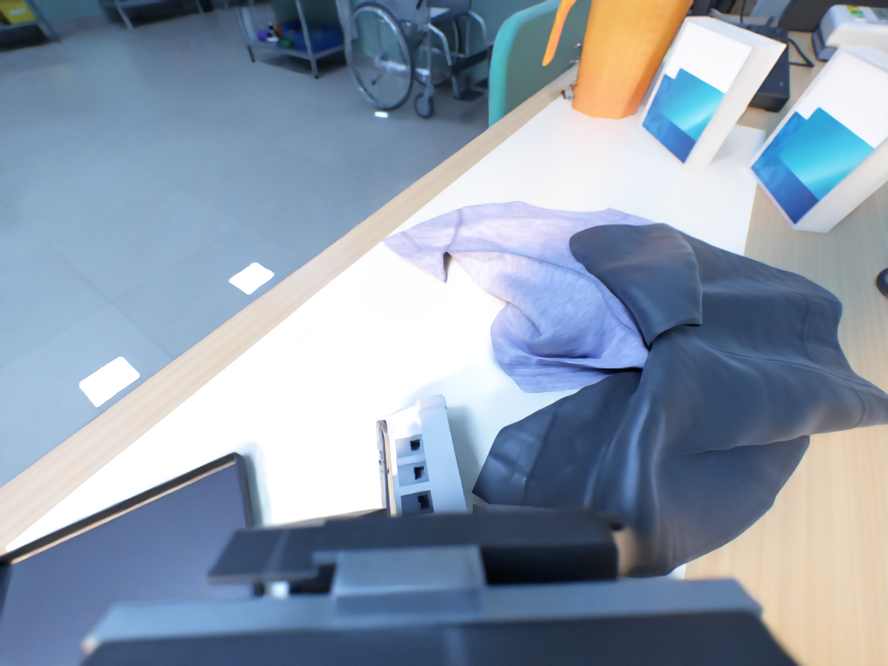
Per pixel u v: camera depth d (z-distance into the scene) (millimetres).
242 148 2049
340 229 1535
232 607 51
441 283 271
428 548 55
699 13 789
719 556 158
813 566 155
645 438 161
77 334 1176
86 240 1504
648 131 433
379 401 208
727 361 189
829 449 188
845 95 282
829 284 267
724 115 339
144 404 209
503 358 216
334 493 176
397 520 60
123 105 2506
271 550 60
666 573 149
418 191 358
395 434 170
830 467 182
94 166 1928
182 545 159
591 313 205
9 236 1528
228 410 205
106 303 1266
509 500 171
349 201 1676
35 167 1928
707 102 346
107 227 1563
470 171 381
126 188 1775
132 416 204
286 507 172
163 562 155
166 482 171
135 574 153
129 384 1051
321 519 84
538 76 625
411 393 211
